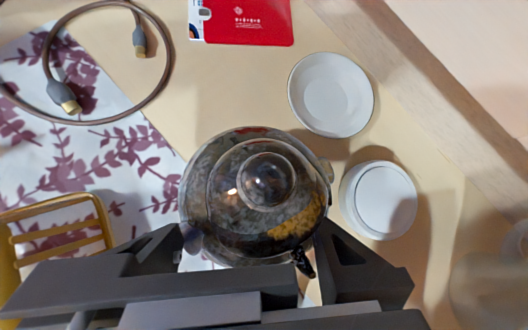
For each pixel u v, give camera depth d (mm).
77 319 71
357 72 247
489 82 67
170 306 71
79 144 202
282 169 93
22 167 192
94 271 79
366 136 255
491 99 69
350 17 243
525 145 71
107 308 78
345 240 116
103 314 77
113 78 218
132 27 230
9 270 118
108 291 73
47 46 207
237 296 73
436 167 265
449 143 257
